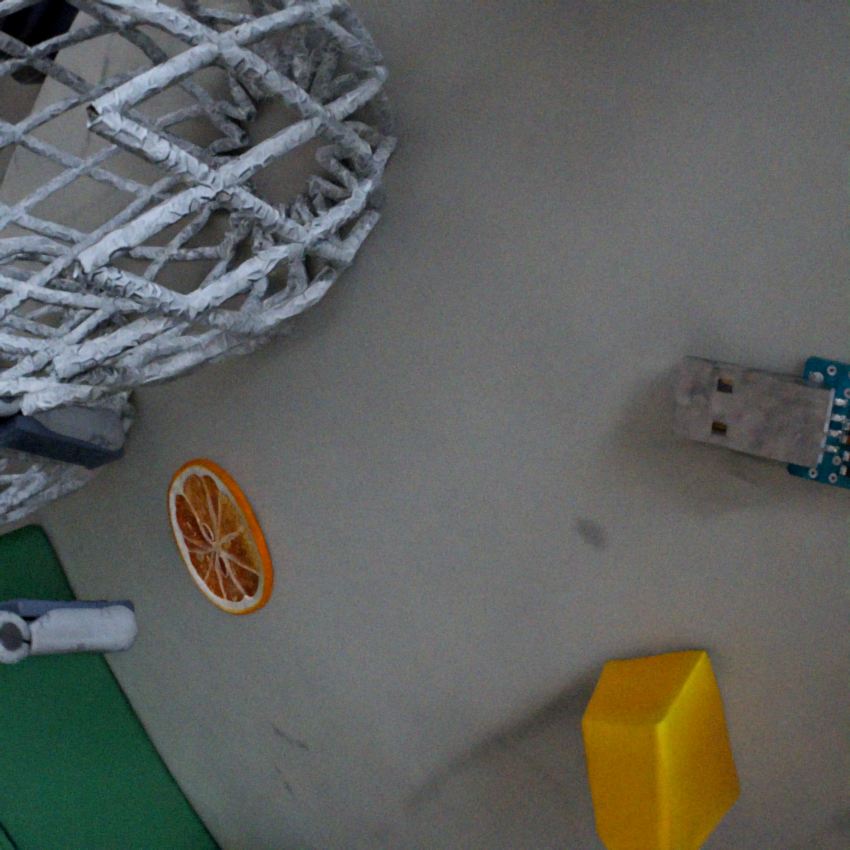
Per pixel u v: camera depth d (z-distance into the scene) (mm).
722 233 101
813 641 106
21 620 129
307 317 161
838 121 85
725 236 101
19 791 245
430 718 171
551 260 121
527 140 117
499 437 137
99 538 272
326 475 170
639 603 127
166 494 223
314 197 145
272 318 122
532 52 112
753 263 100
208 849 295
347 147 108
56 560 314
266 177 158
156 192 164
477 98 121
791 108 89
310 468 173
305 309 126
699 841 107
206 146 169
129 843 269
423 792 182
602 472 125
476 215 128
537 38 110
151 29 175
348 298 152
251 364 177
